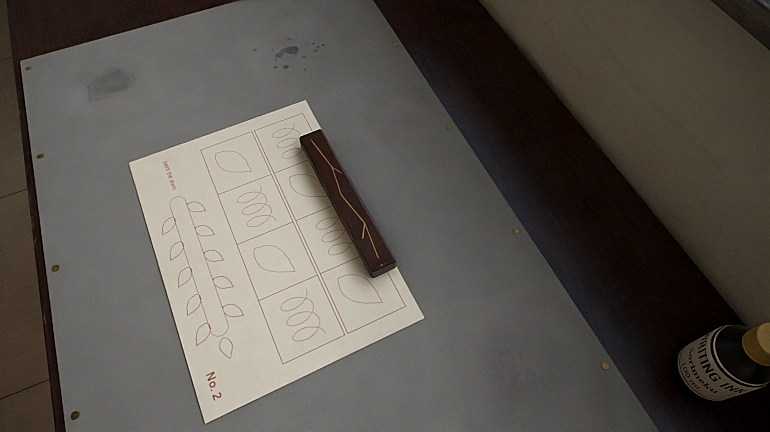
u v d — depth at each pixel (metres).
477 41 0.728
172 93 0.674
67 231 0.571
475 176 0.608
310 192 0.595
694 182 0.537
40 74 0.692
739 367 0.417
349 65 0.700
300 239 0.564
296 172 0.609
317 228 0.571
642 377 0.494
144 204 0.587
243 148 0.627
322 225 0.573
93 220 0.578
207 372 0.492
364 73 0.692
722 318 0.524
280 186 0.599
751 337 0.404
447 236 0.567
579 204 0.592
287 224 0.574
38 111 0.659
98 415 0.474
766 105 0.435
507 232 0.570
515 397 0.482
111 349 0.505
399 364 0.497
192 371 0.493
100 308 0.526
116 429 0.468
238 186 0.599
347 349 0.503
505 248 0.560
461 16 0.755
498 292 0.534
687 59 0.491
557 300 0.530
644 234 0.572
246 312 0.522
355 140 0.635
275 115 0.654
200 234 0.568
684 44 0.488
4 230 1.429
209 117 0.654
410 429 0.468
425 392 0.484
